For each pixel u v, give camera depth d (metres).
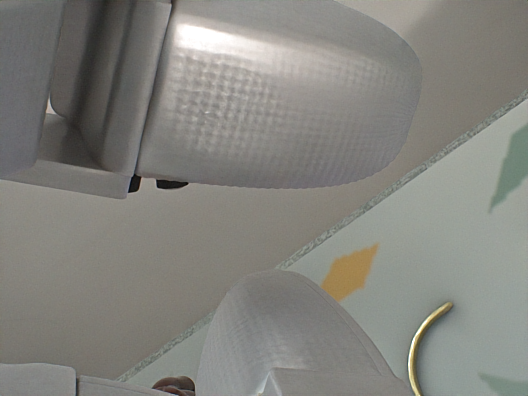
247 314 0.134
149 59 0.131
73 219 0.574
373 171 0.146
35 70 0.123
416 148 0.668
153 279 0.657
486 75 0.635
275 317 0.132
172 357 0.463
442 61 0.604
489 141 0.426
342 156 0.141
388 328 0.426
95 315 0.662
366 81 0.138
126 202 0.582
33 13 0.119
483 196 0.422
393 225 0.435
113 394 0.161
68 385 0.158
